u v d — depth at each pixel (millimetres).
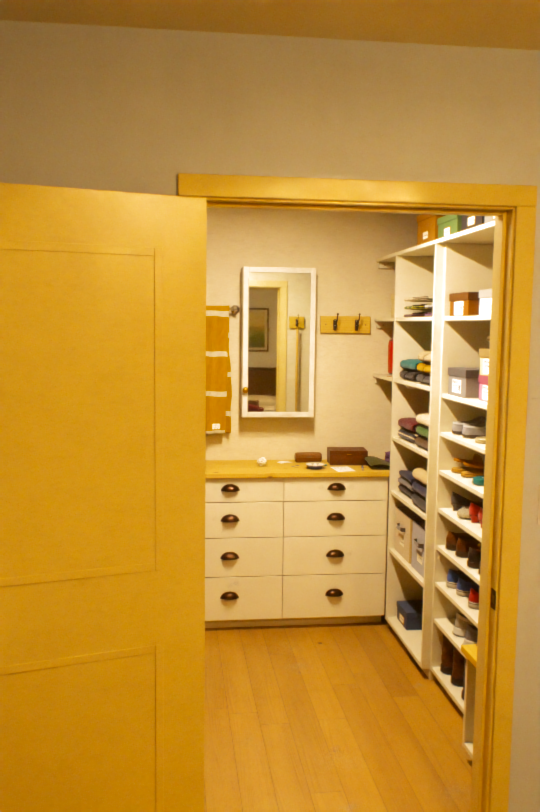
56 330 1895
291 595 4395
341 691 3681
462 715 3467
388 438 4781
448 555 3561
